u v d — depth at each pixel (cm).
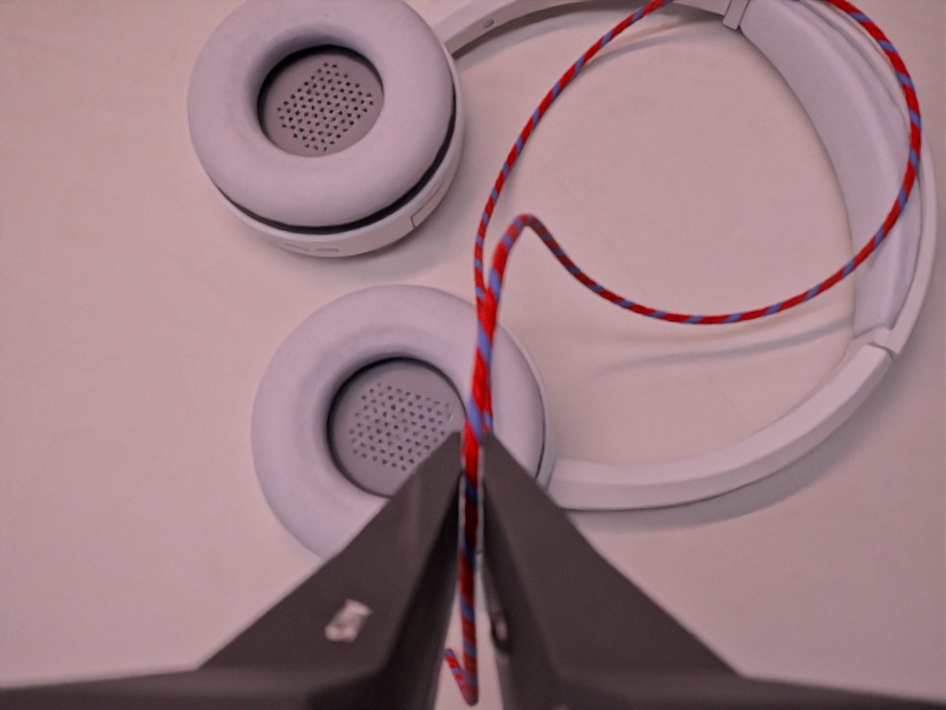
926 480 21.9
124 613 21.2
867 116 21.4
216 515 21.8
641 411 22.3
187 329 22.9
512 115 24.3
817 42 22.1
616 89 24.5
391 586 8.3
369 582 8.3
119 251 23.4
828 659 20.9
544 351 22.7
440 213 23.6
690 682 6.1
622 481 20.3
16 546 21.6
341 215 20.6
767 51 23.8
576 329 22.8
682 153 24.0
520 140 23.7
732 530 21.6
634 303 20.4
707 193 23.7
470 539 12.1
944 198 23.6
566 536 9.3
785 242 23.4
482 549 11.4
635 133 24.1
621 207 23.6
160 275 23.3
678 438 22.2
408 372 20.5
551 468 20.7
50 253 23.4
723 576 21.4
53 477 22.0
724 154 24.0
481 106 24.4
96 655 21.0
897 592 21.3
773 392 22.4
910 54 24.7
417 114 20.7
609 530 21.6
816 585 21.3
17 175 24.0
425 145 20.7
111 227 23.6
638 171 23.9
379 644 7.4
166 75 24.7
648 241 23.4
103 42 24.9
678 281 23.1
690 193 23.7
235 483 22.0
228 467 22.1
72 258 23.4
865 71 21.8
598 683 5.9
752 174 23.8
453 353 19.4
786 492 21.8
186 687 5.2
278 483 18.9
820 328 22.8
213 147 20.8
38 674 20.9
